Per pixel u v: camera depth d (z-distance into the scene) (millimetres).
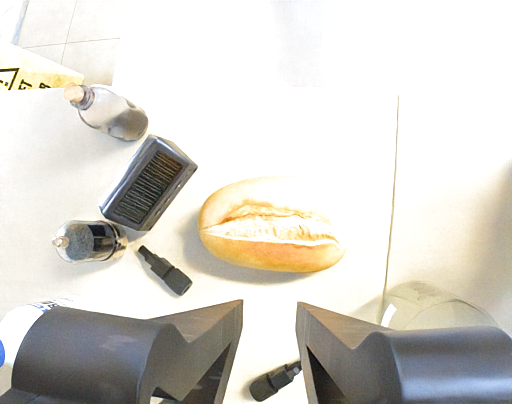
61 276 369
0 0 1491
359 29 388
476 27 359
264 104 340
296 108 333
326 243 265
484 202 287
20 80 1101
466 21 362
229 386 317
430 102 307
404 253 298
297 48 401
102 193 368
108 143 373
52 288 370
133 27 454
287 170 328
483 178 290
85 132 381
